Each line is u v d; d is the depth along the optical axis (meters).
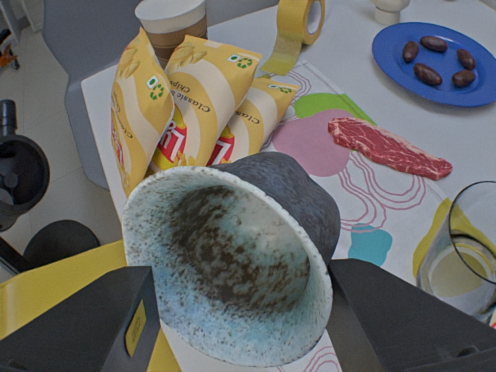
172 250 0.138
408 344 0.078
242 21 0.593
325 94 0.461
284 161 0.127
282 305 0.135
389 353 0.076
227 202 0.156
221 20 1.245
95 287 0.112
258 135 0.384
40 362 0.071
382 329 0.086
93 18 0.933
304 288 0.138
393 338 0.082
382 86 0.464
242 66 0.334
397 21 0.553
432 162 0.370
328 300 0.098
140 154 0.344
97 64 1.001
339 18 0.576
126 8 0.970
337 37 0.540
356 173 0.384
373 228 0.344
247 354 0.126
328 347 0.283
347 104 0.447
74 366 0.072
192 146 0.351
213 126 0.347
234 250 0.159
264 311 0.135
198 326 0.135
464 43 0.493
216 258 0.155
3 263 0.906
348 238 0.341
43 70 1.990
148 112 0.311
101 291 0.110
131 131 0.327
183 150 0.357
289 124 0.435
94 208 1.319
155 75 0.310
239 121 0.383
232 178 0.097
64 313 0.095
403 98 0.447
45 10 0.823
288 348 0.116
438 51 0.498
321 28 0.542
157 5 0.465
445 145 0.396
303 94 0.464
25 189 0.900
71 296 0.105
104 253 0.653
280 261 0.156
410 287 0.107
